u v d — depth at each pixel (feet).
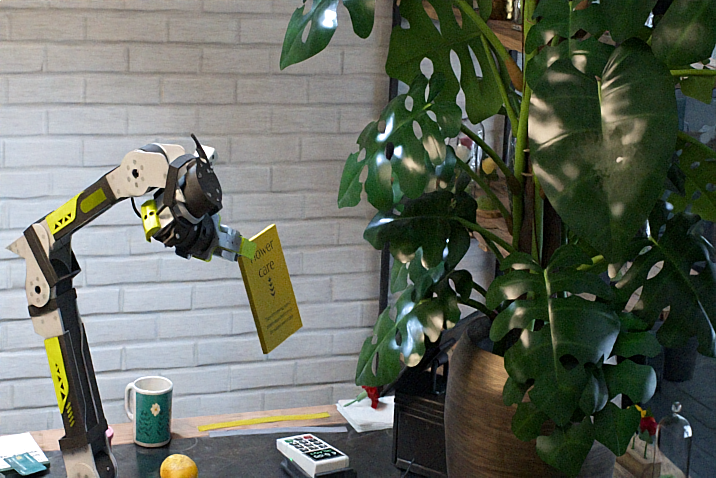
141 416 9.057
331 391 12.778
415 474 9.002
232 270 12.182
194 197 6.788
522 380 7.239
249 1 11.777
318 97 12.175
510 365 7.300
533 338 7.234
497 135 12.914
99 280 11.753
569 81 6.923
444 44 7.999
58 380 7.226
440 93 8.148
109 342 11.900
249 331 12.353
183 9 11.584
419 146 7.446
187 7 11.593
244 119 11.966
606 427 7.239
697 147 7.496
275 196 12.206
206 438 9.300
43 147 11.369
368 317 12.769
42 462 8.703
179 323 12.099
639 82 6.757
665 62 6.587
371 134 7.741
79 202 7.008
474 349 7.881
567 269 7.376
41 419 11.796
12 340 11.581
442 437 8.824
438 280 7.941
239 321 12.301
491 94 8.013
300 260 12.411
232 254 7.189
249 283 7.447
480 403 7.760
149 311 11.973
